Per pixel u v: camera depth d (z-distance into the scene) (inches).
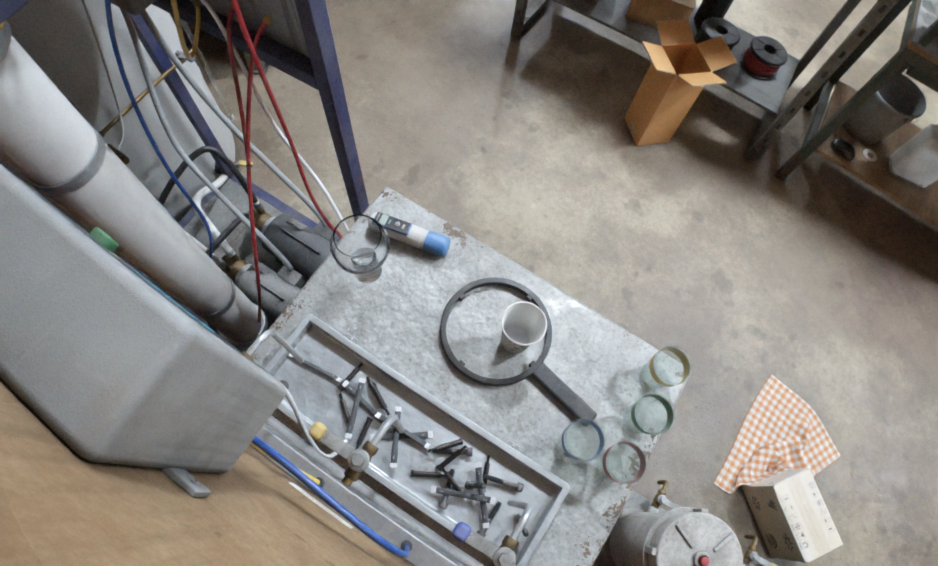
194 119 60.72
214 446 11.41
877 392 70.87
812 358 72.54
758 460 66.17
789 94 91.42
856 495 65.40
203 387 9.55
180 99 57.13
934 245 80.70
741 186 83.07
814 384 71.10
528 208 79.88
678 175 83.27
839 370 71.98
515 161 82.96
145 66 46.71
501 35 93.28
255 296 61.31
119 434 7.85
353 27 93.00
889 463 67.06
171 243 37.92
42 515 5.39
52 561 4.75
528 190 81.06
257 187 72.67
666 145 85.41
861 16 101.75
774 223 80.73
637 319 73.92
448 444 34.91
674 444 67.62
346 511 15.49
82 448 7.52
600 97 88.63
